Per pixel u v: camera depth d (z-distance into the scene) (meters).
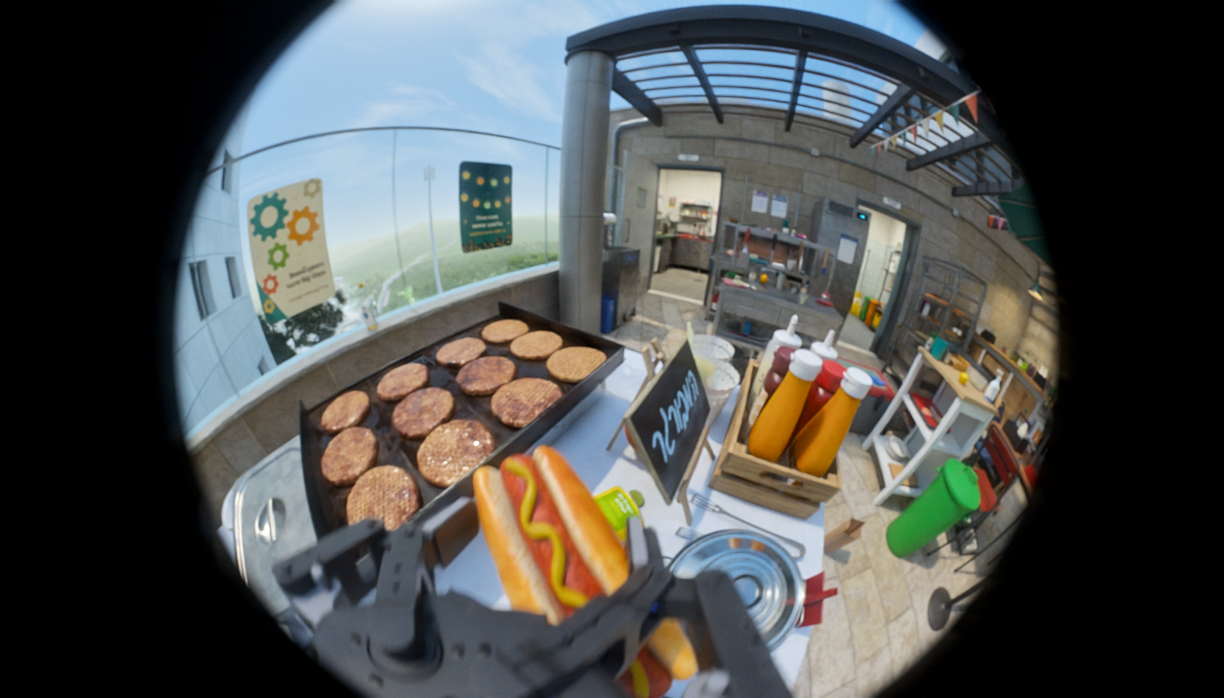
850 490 0.959
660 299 3.912
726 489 0.345
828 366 0.329
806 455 0.278
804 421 0.352
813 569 0.197
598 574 0.076
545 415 0.331
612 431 0.481
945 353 0.641
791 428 0.284
